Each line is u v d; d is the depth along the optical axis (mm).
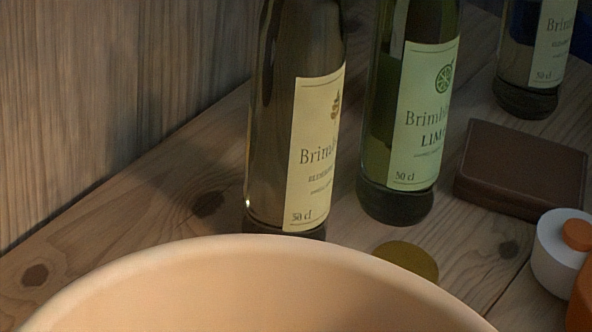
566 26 978
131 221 881
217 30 1000
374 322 451
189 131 972
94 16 860
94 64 880
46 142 865
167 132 992
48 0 813
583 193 915
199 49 988
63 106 867
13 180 849
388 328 449
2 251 866
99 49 879
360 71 1061
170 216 888
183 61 975
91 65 877
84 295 421
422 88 834
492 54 1105
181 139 963
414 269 617
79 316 423
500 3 1533
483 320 421
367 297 446
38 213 886
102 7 864
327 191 832
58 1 822
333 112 797
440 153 879
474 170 925
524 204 904
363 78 1053
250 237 447
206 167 937
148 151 948
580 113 1039
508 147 953
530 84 1002
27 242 855
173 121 993
